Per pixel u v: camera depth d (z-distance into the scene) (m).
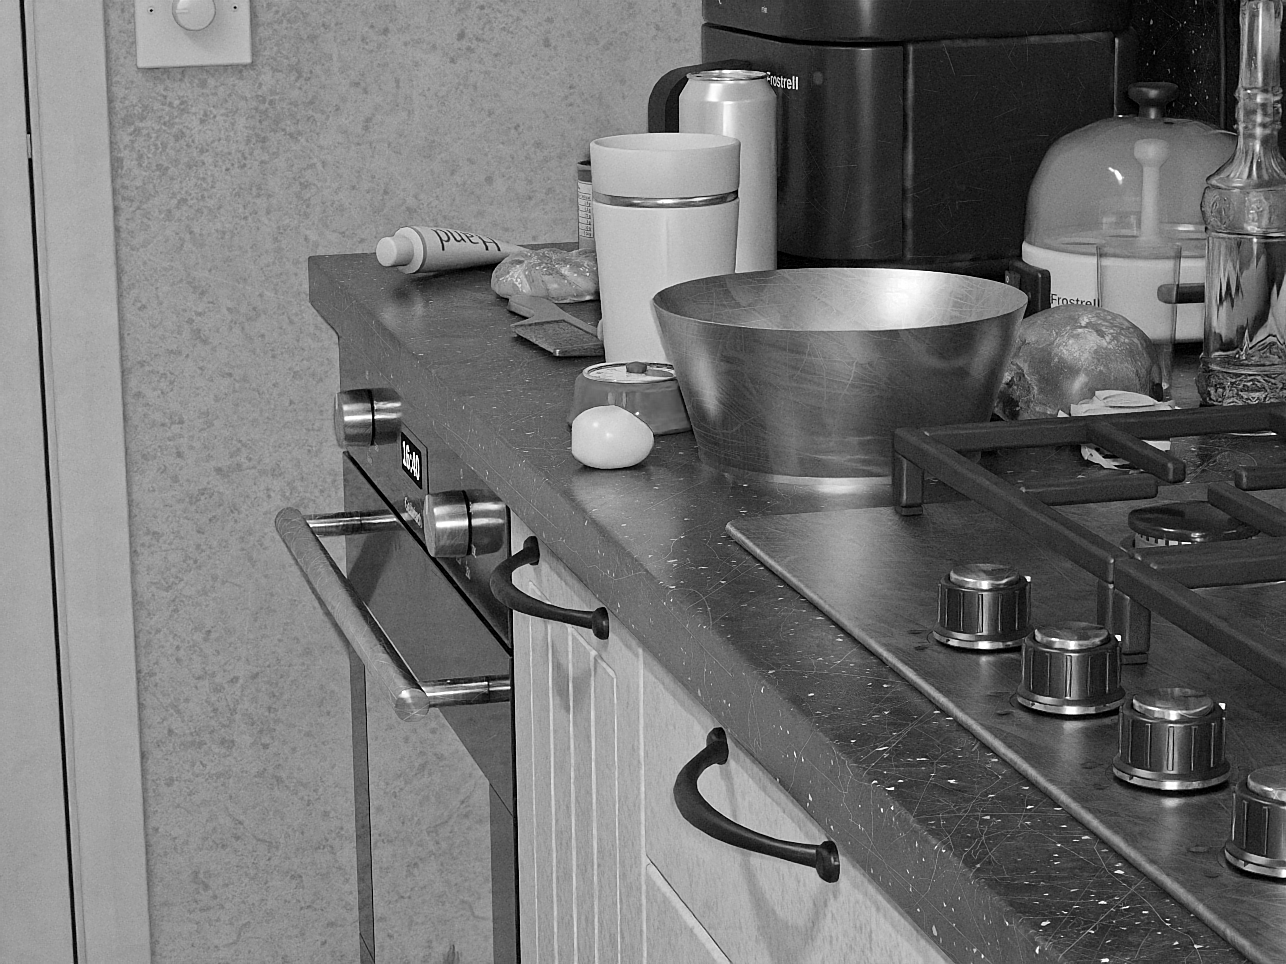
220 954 2.506
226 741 2.469
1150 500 1.562
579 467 1.677
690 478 1.649
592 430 1.664
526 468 1.695
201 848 2.483
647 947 1.591
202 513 2.425
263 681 2.466
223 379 2.406
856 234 2.174
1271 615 1.352
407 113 2.399
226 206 2.379
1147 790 1.127
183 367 2.397
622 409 1.680
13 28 2.318
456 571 2.010
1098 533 1.497
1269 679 1.148
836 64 2.152
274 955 2.517
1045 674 1.214
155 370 2.392
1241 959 0.985
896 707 1.250
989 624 1.301
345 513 2.365
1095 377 1.736
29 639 2.419
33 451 2.389
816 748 1.220
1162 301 1.937
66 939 2.478
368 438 2.282
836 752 1.198
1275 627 1.334
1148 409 1.658
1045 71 2.190
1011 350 1.666
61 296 2.356
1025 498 1.388
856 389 1.602
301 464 2.436
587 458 1.669
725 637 1.352
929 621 1.350
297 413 2.427
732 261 1.842
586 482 1.643
